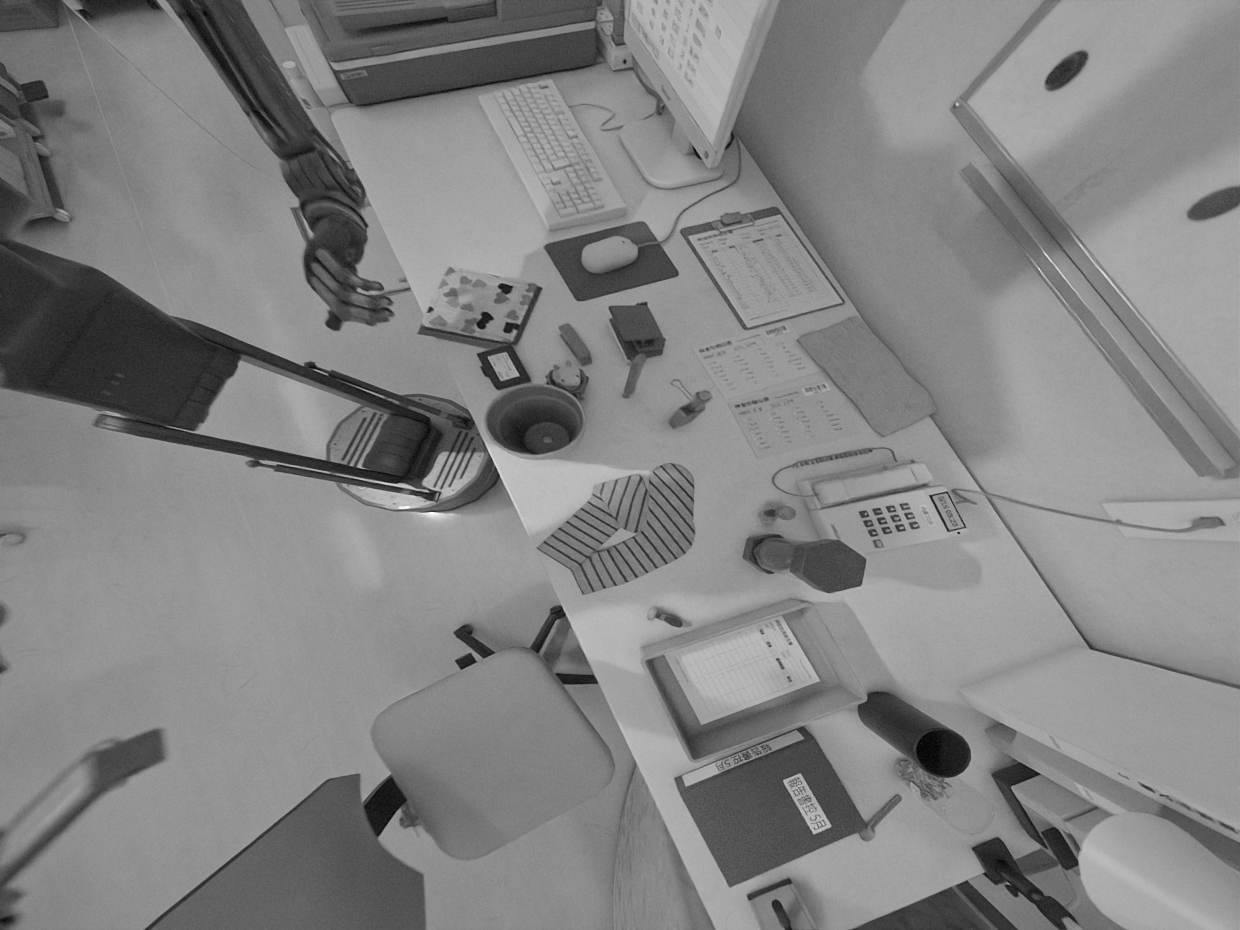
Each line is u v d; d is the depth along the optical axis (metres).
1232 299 0.327
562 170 0.659
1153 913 0.264
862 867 0.494
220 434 1.280
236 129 1.513
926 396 0.620
